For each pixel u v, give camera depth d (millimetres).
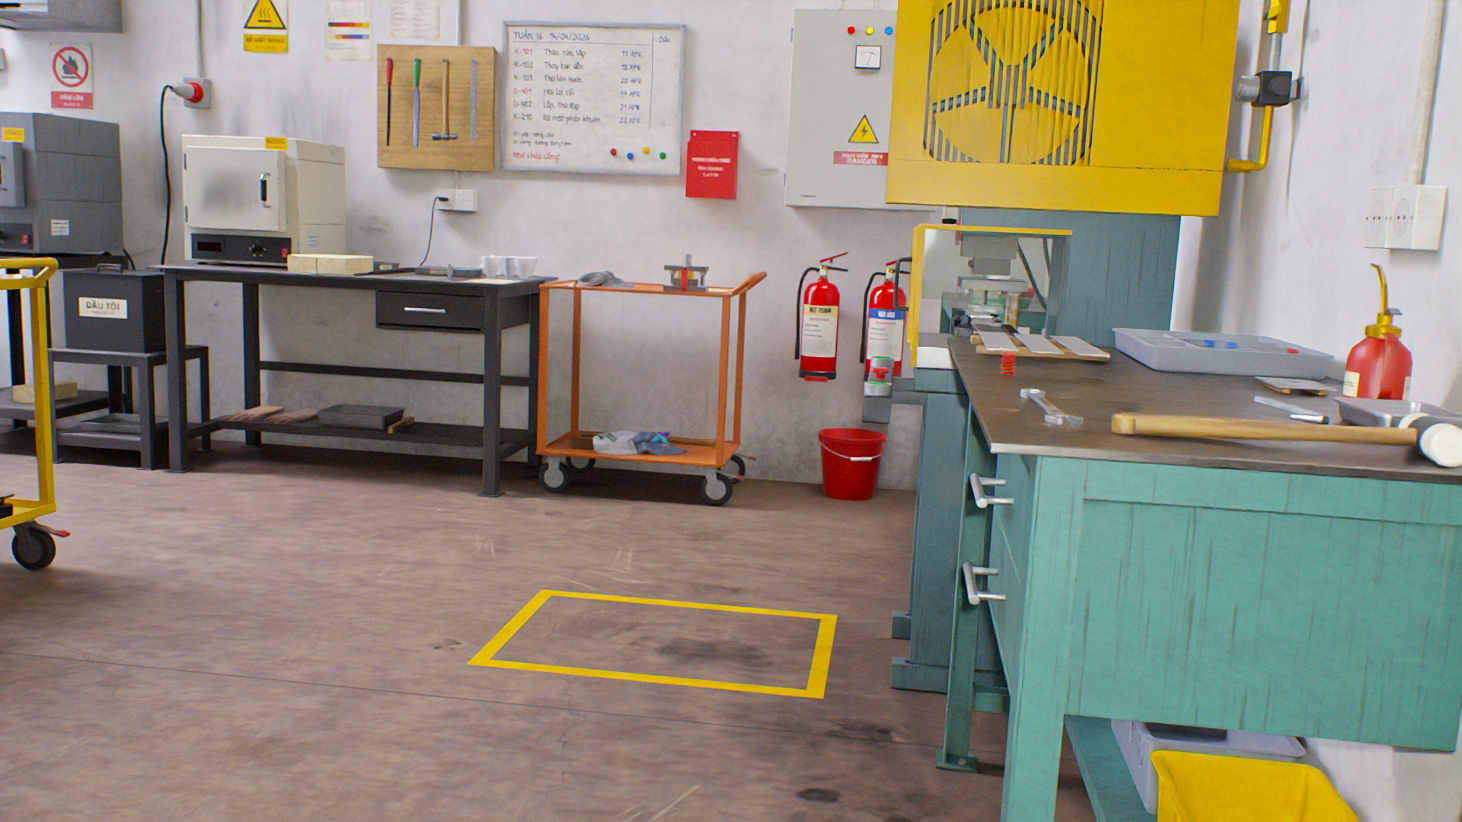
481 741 2422
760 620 3237
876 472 4733
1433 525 1231
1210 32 2385
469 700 2622
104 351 4710
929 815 2196
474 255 5058
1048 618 1247
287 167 4616
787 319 4910
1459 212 1530
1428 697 1257
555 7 4856
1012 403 1473
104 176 5045
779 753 2427
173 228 5233
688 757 2390
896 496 4819
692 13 4782
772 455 5003
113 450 5037
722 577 3614
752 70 4782
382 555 3687
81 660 2751
